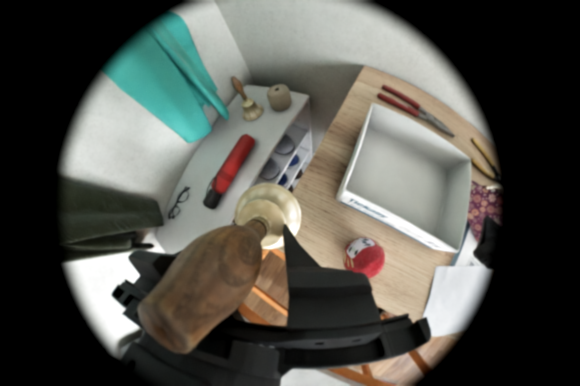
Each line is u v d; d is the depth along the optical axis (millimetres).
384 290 173
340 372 159
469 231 138
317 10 160
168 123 325
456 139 165
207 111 448
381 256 133
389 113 160
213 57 322
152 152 351
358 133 221
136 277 451
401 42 139
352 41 204
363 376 155
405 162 191
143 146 315
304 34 240
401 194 187
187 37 208
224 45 316
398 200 187
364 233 196
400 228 162
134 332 477
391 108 211
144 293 52
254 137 432
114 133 219
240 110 471
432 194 171
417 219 174
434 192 170
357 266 140
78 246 142
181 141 428
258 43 318
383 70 232
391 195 191
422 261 163
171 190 489
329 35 216
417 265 165
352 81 322
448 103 175
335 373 153
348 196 163
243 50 365
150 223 353
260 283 964
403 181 188
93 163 197
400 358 582
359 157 212
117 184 285
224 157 447
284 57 347
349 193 155
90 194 195
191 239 429
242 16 222
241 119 460
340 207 211
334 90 394
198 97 293
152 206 398
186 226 442
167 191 474
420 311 146
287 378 158
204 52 287
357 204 173
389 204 190
